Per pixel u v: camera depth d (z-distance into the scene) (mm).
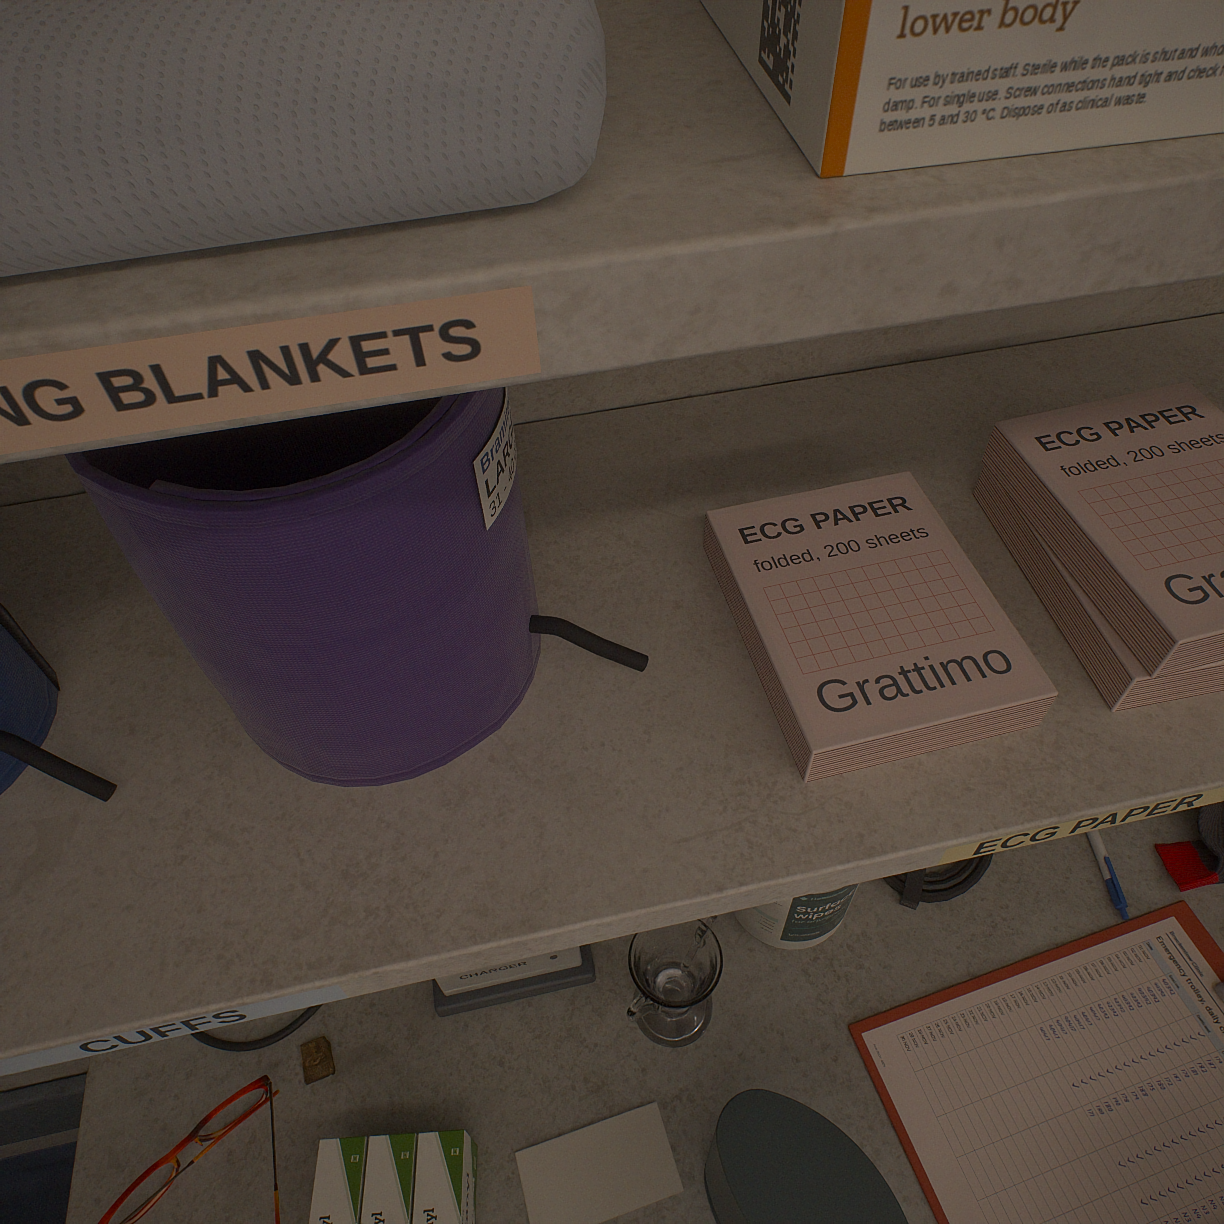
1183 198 153
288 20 117
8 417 137
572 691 413
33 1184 1442
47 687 410
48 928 350
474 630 346
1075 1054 700
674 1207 648
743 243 142
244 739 401
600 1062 709
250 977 336
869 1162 525
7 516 495
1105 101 149
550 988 732
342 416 406
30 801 385
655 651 426
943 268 153
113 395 138
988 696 374
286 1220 649
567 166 138
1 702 377
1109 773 379
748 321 153
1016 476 436
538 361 150
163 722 408
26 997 334
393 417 405
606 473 504
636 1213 646
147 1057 720
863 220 144
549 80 127
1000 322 555
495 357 147
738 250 142
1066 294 163
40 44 113
